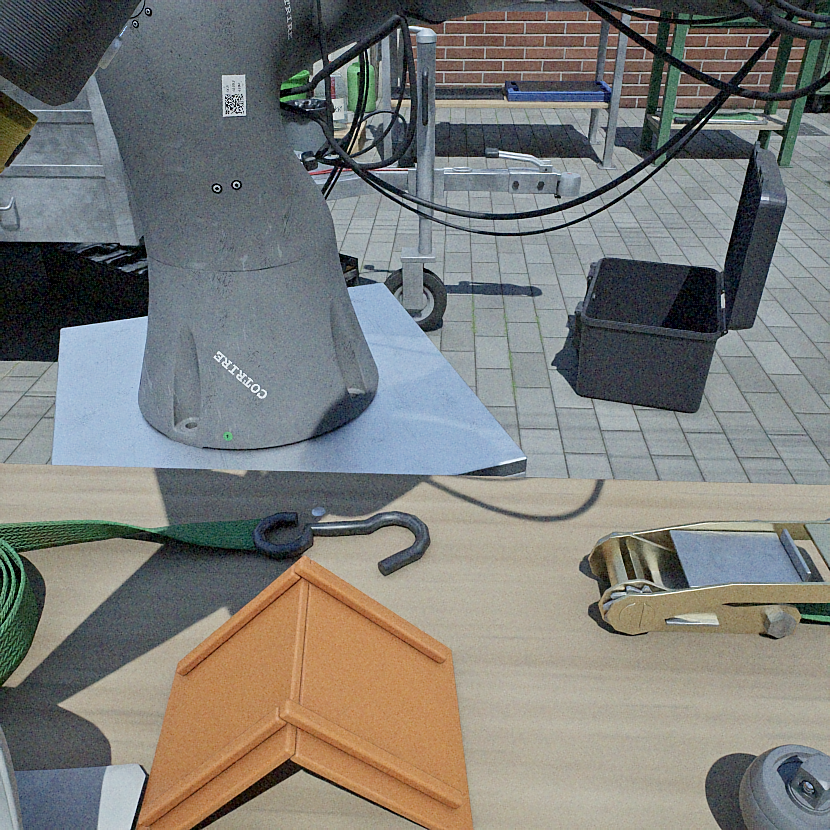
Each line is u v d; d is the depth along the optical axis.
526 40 4.979
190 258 0.631
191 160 0.570
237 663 0.302
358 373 0.745
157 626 0.370
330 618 0.301
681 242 2.982
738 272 1.888
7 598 0.357
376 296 0.974
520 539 0.421
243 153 0.575
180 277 0.645
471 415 0.736
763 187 1.631
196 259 0.629
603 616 0.362
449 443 0.697
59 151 1.604
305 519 0.436
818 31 0.342
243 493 0.456
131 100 0.546
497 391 2.033
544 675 0.345
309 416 0.695
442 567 0.403
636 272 2.215
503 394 2.020
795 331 2.326
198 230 0.612
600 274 2.230
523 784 0.301
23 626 0.353
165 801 0.269
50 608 0.380
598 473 1.727
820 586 0.339
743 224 1.951
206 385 0.673
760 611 0.356
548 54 5.017
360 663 0.297
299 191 0.630
